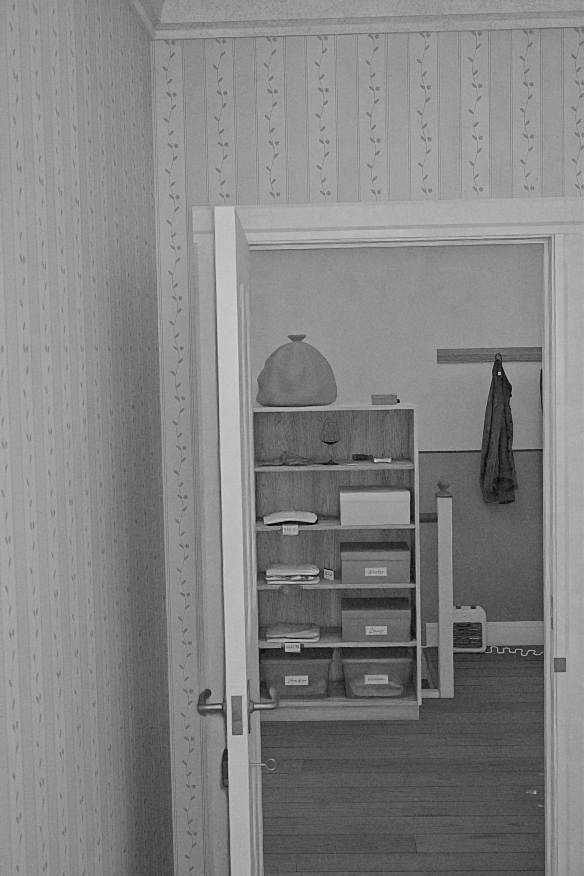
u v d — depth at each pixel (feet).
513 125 9.899
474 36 9.856
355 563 17.996
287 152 9.978
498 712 18.422
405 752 16.692
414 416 17.708
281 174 9.993
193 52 9.942
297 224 9.961
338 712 18.181
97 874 7.138
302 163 9.980
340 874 12.863
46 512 6.027
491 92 9.885
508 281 22.050
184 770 10.404
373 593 19.081
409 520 17.930
